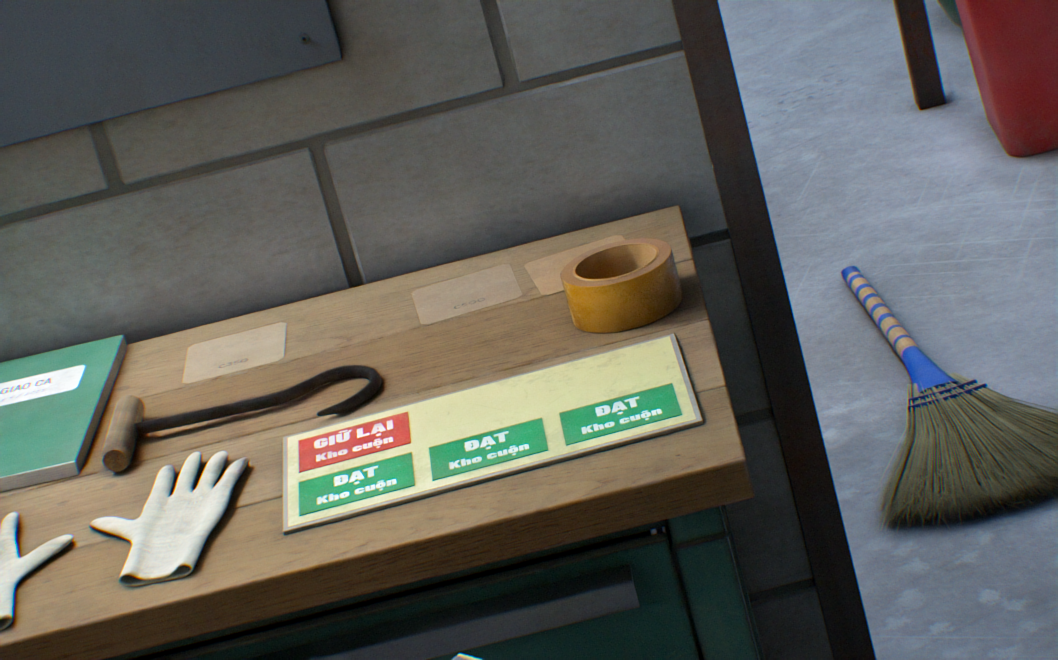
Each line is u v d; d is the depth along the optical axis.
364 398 2.809
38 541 2.712
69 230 3.077
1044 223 5.064
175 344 3.076
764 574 3.249
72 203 3.071
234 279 3.104
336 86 3.035
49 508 2.774
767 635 3.274
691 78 3.046
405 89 3.039
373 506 2.593
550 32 3.025
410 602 2.572
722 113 3.061
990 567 4.046
